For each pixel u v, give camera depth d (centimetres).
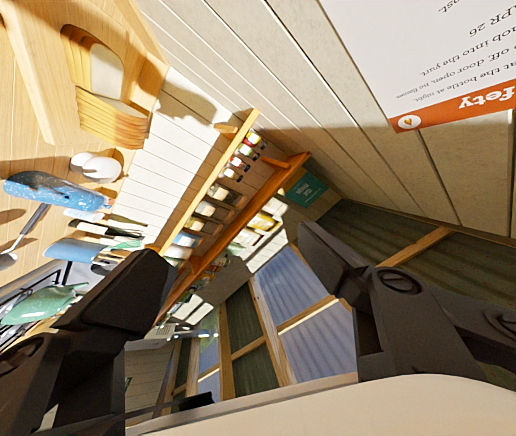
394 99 21.0
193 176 68.3
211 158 65.3
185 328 165.6
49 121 31.5
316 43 19.5
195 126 57.2
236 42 25.7
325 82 24.3
